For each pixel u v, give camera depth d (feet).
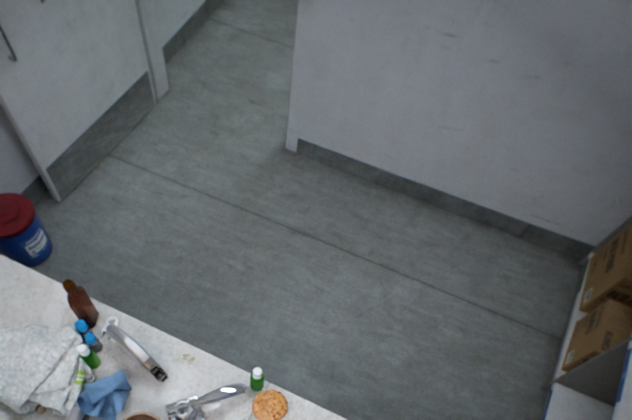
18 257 7.160
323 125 7.838
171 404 3.310
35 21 6.086
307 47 6.851
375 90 6.910
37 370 3.226
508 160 6.868
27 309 3.646
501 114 6.383
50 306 3.661
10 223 6.650
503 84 6.074
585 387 6.212
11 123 6.933
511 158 6.823
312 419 3.314
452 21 5.767
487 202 7.615
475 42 5.836
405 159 7.652
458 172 7.402
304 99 7.590
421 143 7.278
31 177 7.705
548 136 6.350
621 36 5.224
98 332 3.572
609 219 6.936
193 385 3.405
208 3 10.027
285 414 3.301
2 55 5.899
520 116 6.298
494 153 6.875
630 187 6.441
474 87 6.256
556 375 6.479
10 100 6.254
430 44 6.075
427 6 5.759
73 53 6.796
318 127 7.918
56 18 6.325
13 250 6.980
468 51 5.947
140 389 3.385
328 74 7.043
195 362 3.481
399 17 5.988
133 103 8.399
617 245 6.659
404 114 7.011
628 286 6.192
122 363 3.468
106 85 7.630
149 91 8.635
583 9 5.176
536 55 5.672
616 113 5.808
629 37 5.205
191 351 3.518
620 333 5.991
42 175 7.404
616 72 5.488
